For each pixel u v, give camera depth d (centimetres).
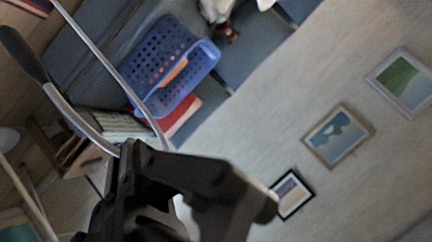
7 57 142.7
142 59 139.0
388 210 180.1
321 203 192.1
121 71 141.6
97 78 139.8
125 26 133.6
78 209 252.6
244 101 209.7
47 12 138.4
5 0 121.3
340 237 188.1
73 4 145.6
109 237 9.2
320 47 194.5
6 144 187.3
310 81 196.0
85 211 250.3
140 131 184.5
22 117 182.6
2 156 178.5
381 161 181.9
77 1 145.9
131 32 132.6
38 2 131.6
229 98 213.1
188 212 221.0
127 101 176.2
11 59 145.1
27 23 136.2
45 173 259.2
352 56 188.3
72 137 175.0
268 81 204.7
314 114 194.8
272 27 177.8
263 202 7.9
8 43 15.5
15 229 181.2
